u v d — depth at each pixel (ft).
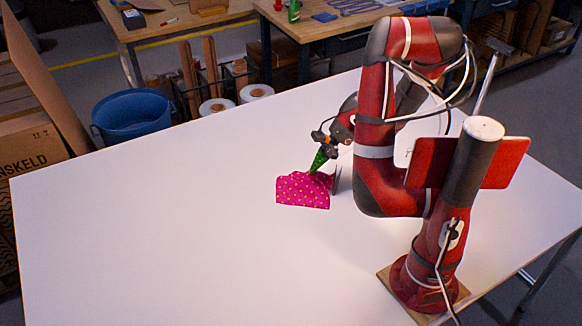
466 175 2.995
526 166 5.560
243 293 4.140
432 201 3.462
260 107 6.546
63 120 6.511
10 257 6.583
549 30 12.215
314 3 8.650
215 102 8.195
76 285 4.194
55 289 4.160
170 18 8.990
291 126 6.184
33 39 12.749
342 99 6.728
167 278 4.261
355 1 8.722
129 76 10.897
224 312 3.989
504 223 4.828
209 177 5.366
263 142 5.901
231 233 4.695
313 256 4.472
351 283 4.231
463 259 4.455
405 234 4.700
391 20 3.207
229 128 6.138
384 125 3.304
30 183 5.265
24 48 6.273
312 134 4.740
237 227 4.760
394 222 4.829
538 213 4.945
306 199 5.080
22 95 6.141
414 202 3.469
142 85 9.179
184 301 4.071
